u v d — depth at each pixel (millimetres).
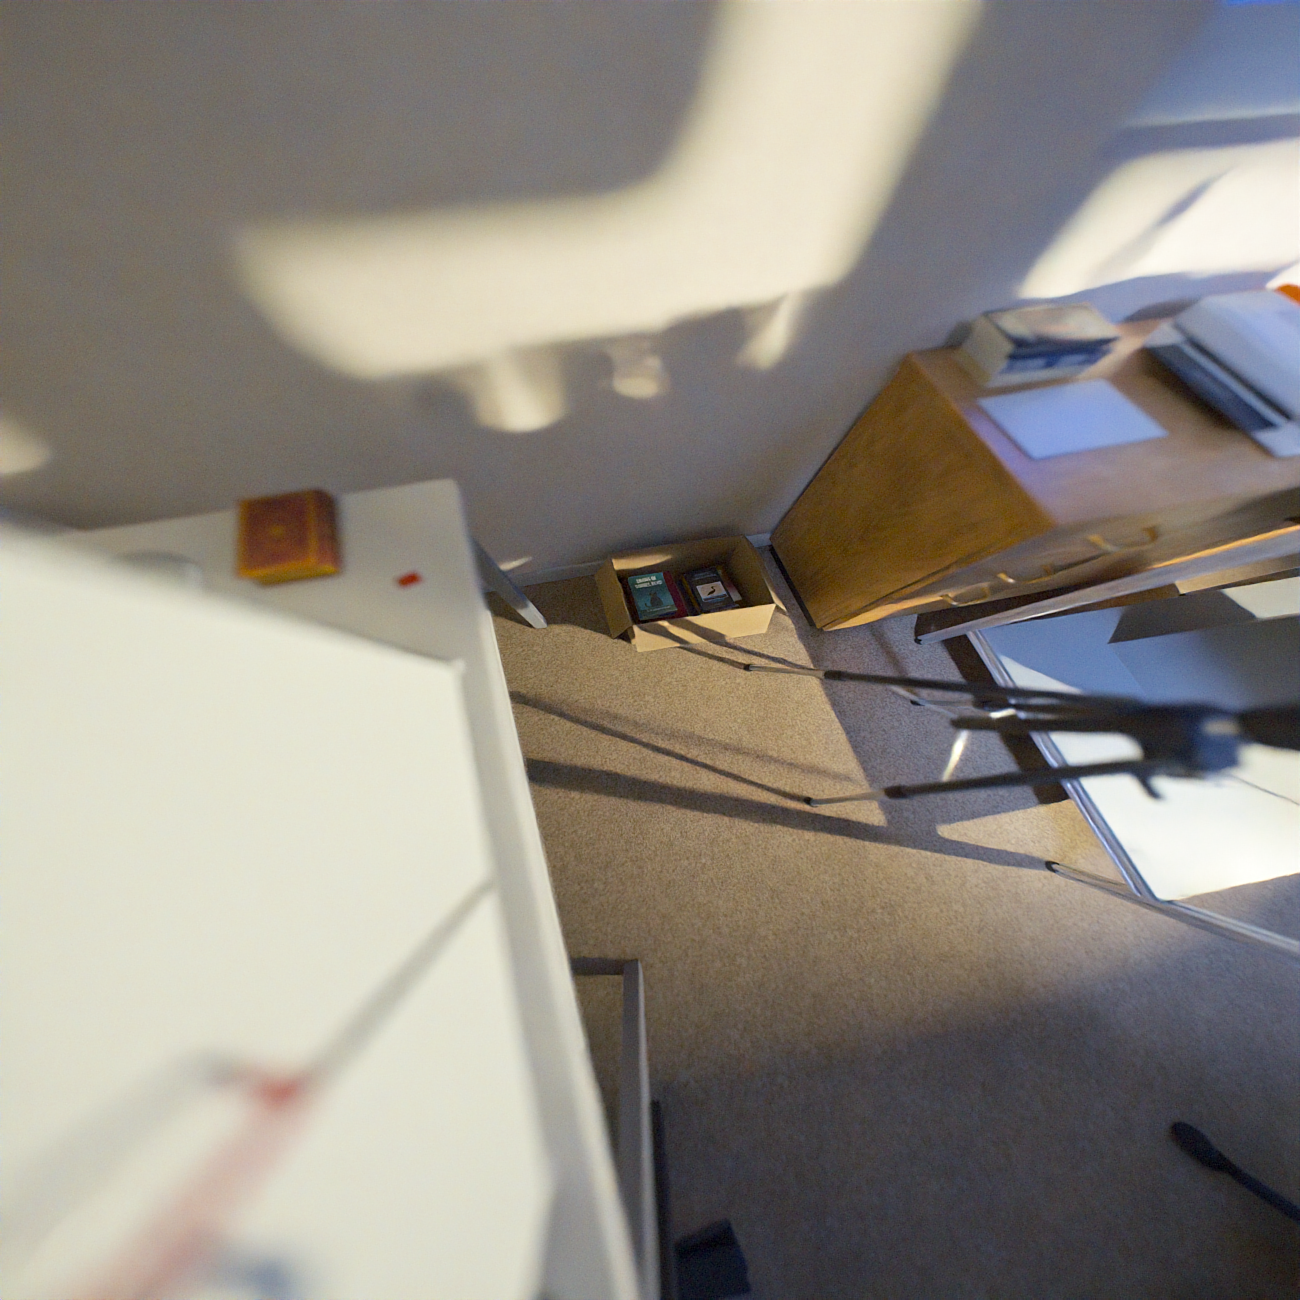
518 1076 289
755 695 1147
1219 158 447
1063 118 386
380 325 449
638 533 1085
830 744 1098
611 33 288
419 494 533
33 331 394
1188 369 563
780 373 630
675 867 986
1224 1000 897
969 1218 771
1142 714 398
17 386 439
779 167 381
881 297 535
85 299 377
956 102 360
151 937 121
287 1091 120
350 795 217
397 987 206
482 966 289
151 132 292
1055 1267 749
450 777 332
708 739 1101
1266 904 966
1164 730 379
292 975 157
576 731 1106
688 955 921
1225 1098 837
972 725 614
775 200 406
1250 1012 890
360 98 295
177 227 342
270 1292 108
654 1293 396
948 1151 805
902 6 302
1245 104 456
